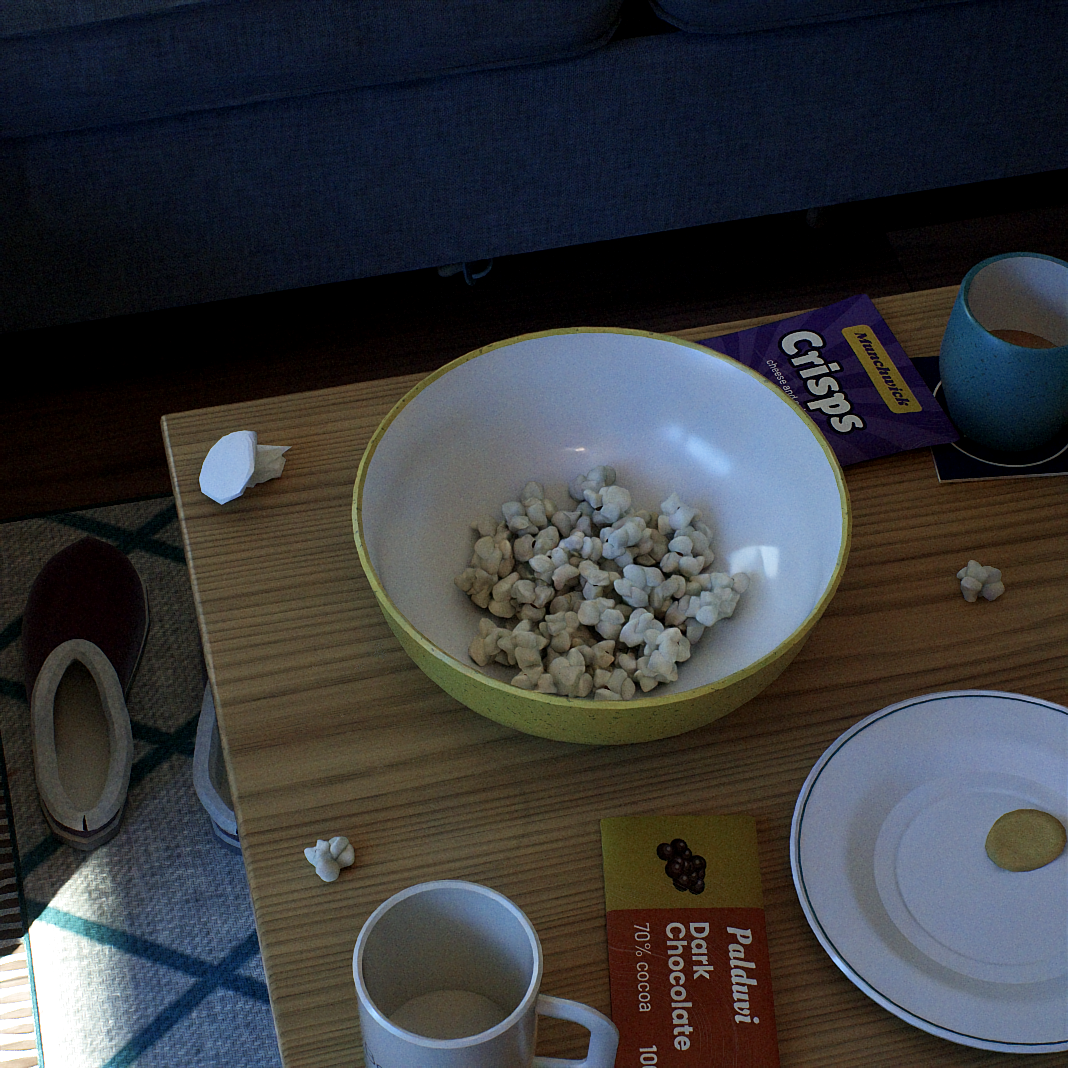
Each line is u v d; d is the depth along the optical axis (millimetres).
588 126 1839
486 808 1180
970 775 1187
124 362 1991
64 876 1664
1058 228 2114
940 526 1302
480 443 1275
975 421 1310
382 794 1184
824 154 1923
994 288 1324
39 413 1952
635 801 1184
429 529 1251
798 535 1234
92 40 1639
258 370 1987
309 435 1337
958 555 1289
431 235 1888
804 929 1139
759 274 2070
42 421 1947
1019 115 1942
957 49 1870
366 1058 1053
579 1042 1099
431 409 1243
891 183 1967
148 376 1981
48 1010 1598
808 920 1119
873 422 1330
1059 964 1120
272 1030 1589
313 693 1223
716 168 1906
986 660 1243
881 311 1408
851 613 1262
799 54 1834
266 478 1310
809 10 1775
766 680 1145
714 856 1151
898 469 1328
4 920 1648
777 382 1348
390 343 2010
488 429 1275
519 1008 1003
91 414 1953
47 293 1838
